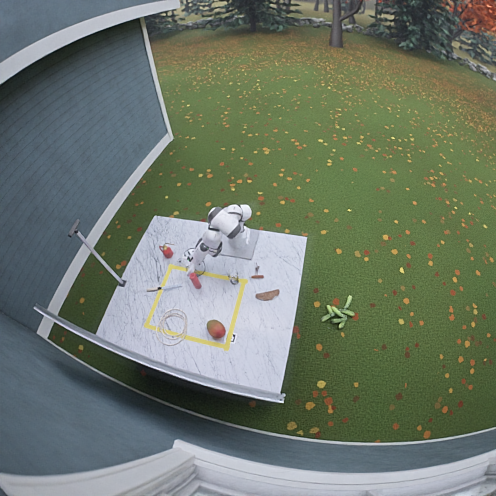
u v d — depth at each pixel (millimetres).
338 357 2191
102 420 649
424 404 1774
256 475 583
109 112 2849
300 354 2241
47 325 2328
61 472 204
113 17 1785
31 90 1569
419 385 1903
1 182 1558
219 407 1967
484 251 2742
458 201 3343
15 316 1851
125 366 2185
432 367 1987
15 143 1610
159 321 1718
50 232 2332
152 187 3768
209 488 508
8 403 310
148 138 3892
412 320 2326
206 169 3938
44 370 851
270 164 3929
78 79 2127
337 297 2567
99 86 2494
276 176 3745
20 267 1934
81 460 293
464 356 1976
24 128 1666
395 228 3069
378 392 1936
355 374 2073
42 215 2181
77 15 1340
